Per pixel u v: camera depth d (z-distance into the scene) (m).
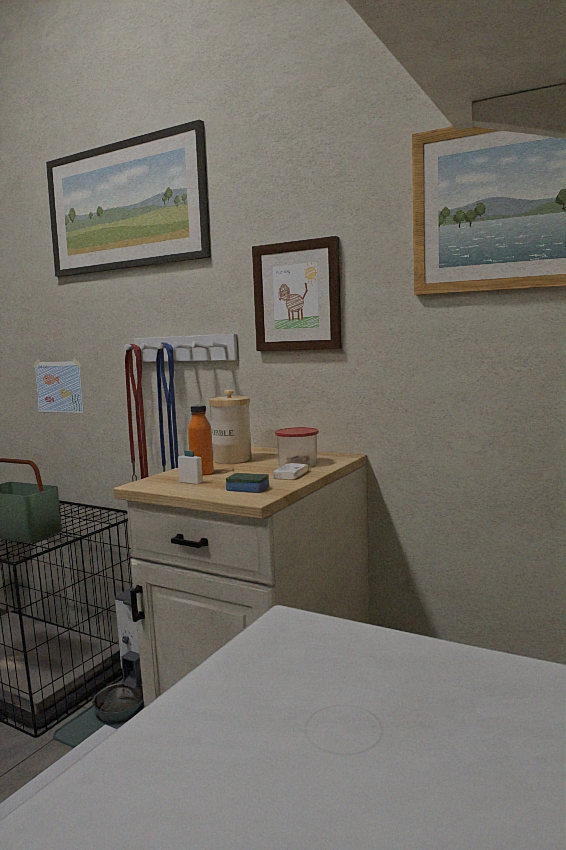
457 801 0.549
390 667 0.784
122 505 2.417
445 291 1.639
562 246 1.486
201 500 1.396
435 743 0.631
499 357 1.616
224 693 0.739
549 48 0.538
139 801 0.563
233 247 1.978
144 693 1.636
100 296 2.306
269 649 0.842
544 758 0.599
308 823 0.531
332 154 1.761
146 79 2.050
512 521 1.664
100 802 0.563
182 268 2.093
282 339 1.923
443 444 1.729
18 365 2.610
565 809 0.531
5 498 2.023
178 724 0.680
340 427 1.883
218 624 1.465
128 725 0.680
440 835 0.511
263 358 1.985
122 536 2.444
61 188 2.306
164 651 1.573
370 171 1.713
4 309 2.602
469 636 1.775
